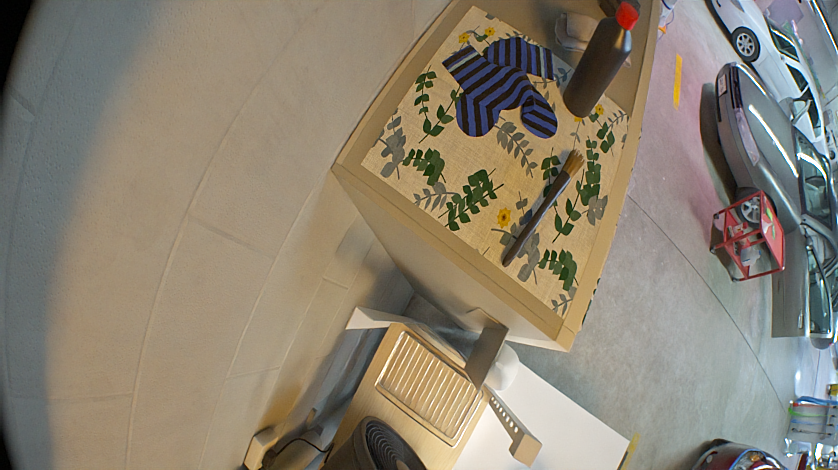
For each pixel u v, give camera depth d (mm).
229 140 236
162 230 190
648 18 533
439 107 466
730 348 2181
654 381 2148
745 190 2092
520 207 443
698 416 2083
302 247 480
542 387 1398
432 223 439
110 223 124
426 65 480
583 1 524
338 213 554
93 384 120
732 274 2305
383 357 830
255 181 302
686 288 2274
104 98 82
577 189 450
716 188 2453
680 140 2516
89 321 113
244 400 473
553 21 507
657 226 2355
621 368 2169
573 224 441
